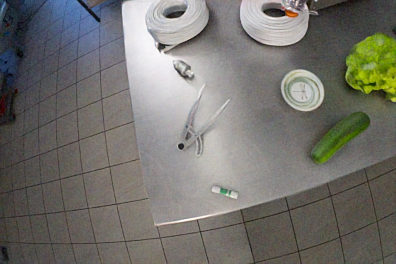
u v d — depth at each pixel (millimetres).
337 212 1069
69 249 1375
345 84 388
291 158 383
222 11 492
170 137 444
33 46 2077
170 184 421
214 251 1175
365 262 940
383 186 1027
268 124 407
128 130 1481
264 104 418
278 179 380
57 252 1392
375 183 1046
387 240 936
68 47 1870
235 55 455
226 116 429
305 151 380
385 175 1038
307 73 392
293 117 399
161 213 411
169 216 407
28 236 1493
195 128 437
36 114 1768
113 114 1541
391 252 906
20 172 1669
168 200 415
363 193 1053
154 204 419
